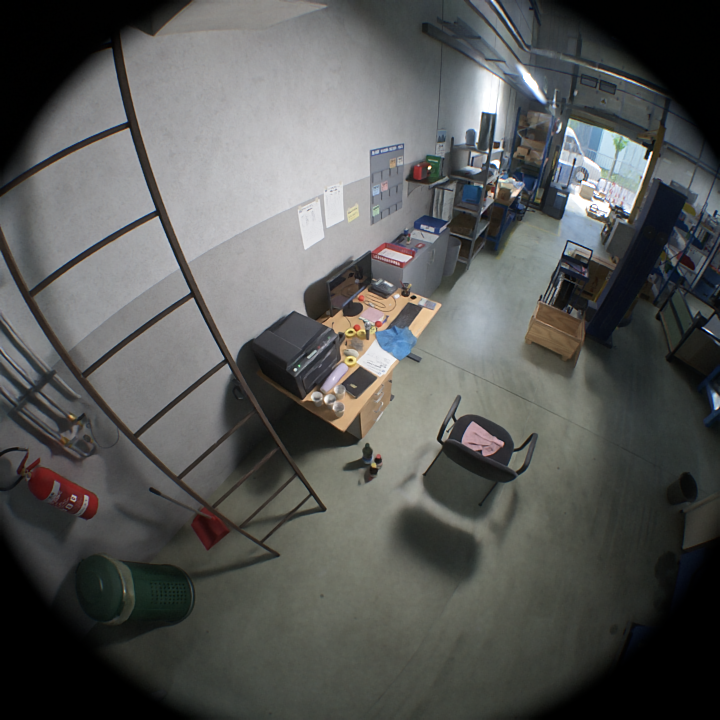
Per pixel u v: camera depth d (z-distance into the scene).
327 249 2.054
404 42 1.483
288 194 1.510
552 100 5.674
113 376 1.052
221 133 0.992
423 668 1.169
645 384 2.551
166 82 0.660
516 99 4.860
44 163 0.356
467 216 4.295
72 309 0.788
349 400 1.766
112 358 1.022
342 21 1.029
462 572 1.611
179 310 1.258
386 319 2.235
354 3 0.978
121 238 0.864
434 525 1.863
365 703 1.007
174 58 0.614
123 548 1.316
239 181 1.210
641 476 1.855
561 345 2.767
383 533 1.844
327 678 1.137
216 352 1.581
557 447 2.189
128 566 1.098
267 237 1.541
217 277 1.376
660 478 1.790
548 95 5.810
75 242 0.704
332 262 2.178
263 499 2.015
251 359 1.871
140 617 0.963
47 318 0.701
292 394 1.804
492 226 4.386
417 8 1.319
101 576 0.877
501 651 1.178
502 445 1.787
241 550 1.735
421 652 1.251
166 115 0.750
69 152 0.402
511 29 2.453
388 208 2.461
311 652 1.265
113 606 0.799
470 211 3.479
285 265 1.770
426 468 2.171
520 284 3.864
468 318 3.354
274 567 1.667
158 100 0.685
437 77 2.065
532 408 2.482
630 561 1.385
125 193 0.792
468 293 3.695
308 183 1.591
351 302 2.307
